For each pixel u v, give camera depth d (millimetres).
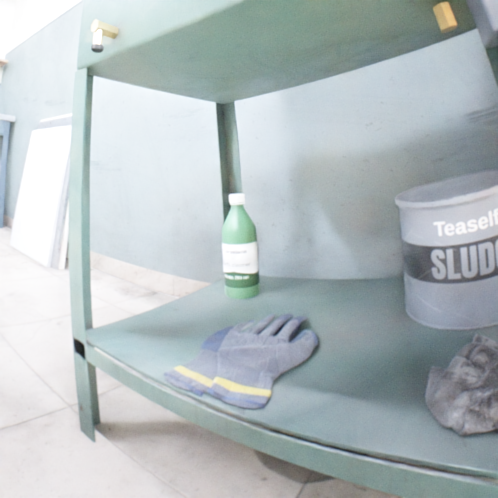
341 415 139
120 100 1441
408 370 170
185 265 913
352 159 718
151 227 1068
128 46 466
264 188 852
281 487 139
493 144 492
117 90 1480
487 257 221
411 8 389
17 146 2091
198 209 971
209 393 201
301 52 517
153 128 1241
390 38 489
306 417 148
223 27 412
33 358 439
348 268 604
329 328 310
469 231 250
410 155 622
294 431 134
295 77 659
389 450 87
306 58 547
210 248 883
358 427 119
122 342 325
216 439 237
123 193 1227
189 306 460
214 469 180
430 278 263
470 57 593
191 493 143
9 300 727
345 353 239
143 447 223
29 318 633
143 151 1235
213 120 1064
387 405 133
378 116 713
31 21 2625
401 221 359
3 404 271
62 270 1118
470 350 132
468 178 362
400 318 278
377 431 109
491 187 256
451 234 265
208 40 448
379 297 362
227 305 453
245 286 484
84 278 403
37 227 1317
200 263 881
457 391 106
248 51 496
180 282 896
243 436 149
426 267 276
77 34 1937
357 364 210
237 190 735
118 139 1361
